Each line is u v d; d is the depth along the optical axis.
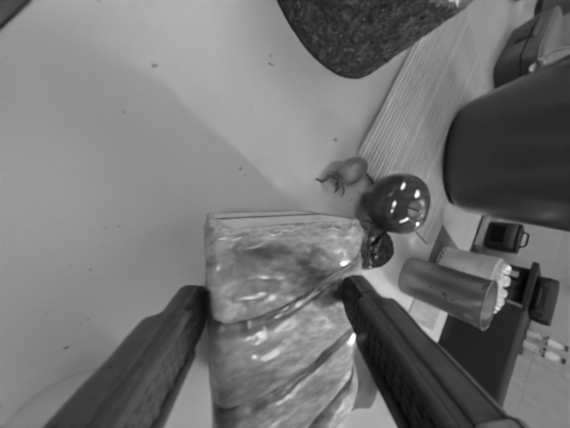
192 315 0.088
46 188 0.110
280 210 0.192
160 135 0.134
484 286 0.247
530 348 1.186
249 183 0.172
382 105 0.249
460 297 0.257
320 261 0.103
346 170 0.203
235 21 0.151
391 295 0.326
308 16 0.160
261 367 0.091
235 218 0.126
